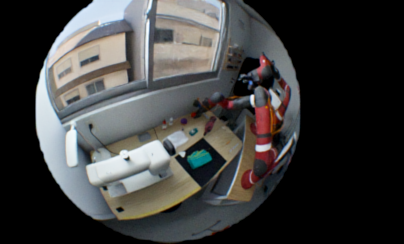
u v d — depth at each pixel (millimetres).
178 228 506
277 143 674
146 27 412
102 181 275
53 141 196
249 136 845
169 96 786
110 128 656
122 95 596
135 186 437
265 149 286
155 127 871
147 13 332
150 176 498
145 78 645
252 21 524
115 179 308
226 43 730
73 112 455
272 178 547
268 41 520
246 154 688
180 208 822
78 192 174
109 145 688
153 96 685
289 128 545
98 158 563
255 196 598
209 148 741
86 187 303
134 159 372
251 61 893
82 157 498
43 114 131
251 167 574
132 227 419
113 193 367
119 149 679
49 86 214
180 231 436
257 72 456
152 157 404
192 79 846
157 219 657
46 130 144
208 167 623
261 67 409
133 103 645
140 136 785
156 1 276
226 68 901
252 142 783
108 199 362
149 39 448
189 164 644
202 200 818
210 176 568
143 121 804
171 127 884
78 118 451
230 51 769
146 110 748
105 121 597
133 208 361
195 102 875
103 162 335
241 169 584
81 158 475
